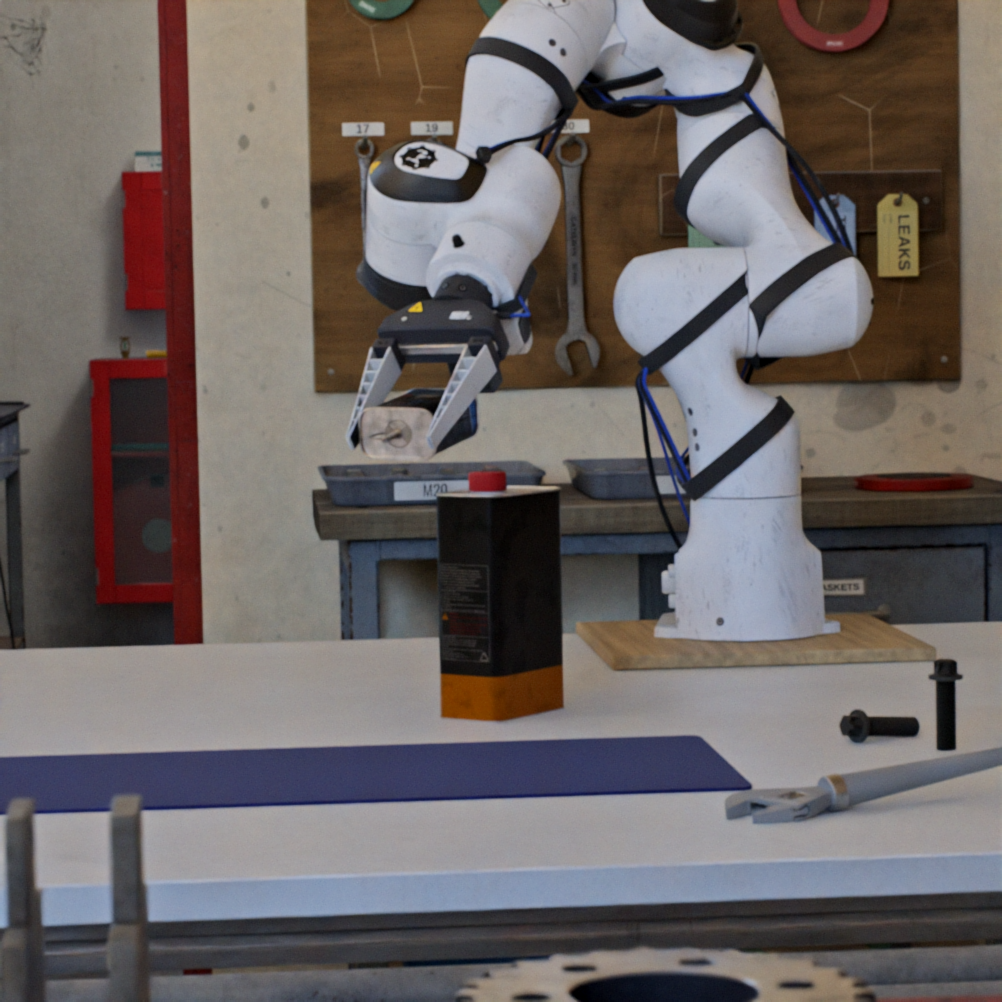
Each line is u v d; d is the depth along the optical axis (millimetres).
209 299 4369
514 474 4002
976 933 1907
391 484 3995
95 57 8759
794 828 1991
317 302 4363
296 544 4404
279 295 4377
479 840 1969
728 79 3059
